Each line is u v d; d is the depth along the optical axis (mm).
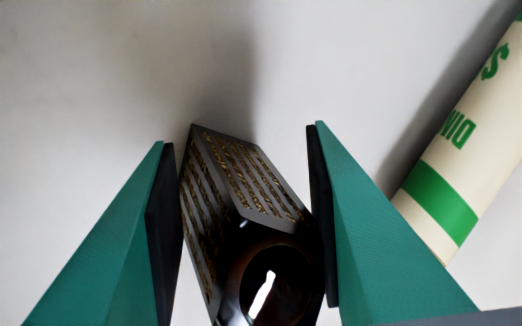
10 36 165
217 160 154
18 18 165
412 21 188
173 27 174
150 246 122
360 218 106
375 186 116
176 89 177
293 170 189
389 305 84
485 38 194
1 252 175
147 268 120
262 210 132
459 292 85
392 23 187
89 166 176
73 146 174
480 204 182
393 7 186
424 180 183
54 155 173
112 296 94
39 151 172
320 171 128
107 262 103
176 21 174
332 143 137
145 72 174
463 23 192
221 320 126
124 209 120
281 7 179
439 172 181
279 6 179
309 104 186
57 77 170
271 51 181
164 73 176
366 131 191
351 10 183
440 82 193
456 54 193
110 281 98
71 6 167
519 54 180
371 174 194
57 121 172
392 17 186
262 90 182
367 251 97
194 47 176
